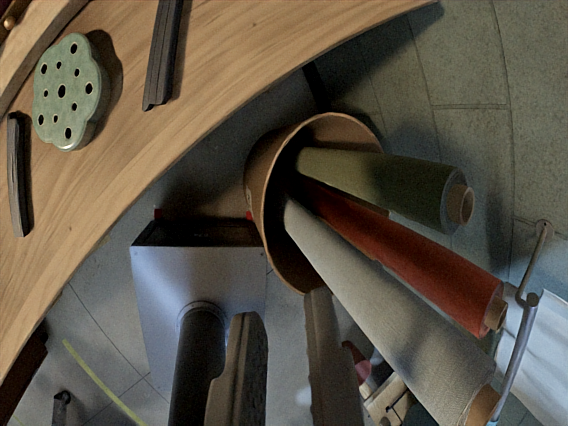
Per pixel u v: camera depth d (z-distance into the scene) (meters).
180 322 0.665
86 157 0.121
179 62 0.132
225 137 0.883
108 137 0.125
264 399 0.077
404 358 0.201
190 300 0.673
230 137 0.890
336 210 0.654
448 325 0.190
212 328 0.628
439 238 0.642
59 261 0.125
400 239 0.417
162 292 0.637
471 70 0.313
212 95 0.145
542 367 0.252
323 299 0.081
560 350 0.205
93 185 0.127
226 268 0.692
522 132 0.264
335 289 0.350
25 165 0.099
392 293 0.252
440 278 0.313
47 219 0.115
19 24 0.062
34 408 0.718
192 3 0.124
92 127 0.114
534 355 0.268
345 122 0.556
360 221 0.543
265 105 0.907
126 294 0.864
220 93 0.147
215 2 0.129
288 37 0.152
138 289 0.607
